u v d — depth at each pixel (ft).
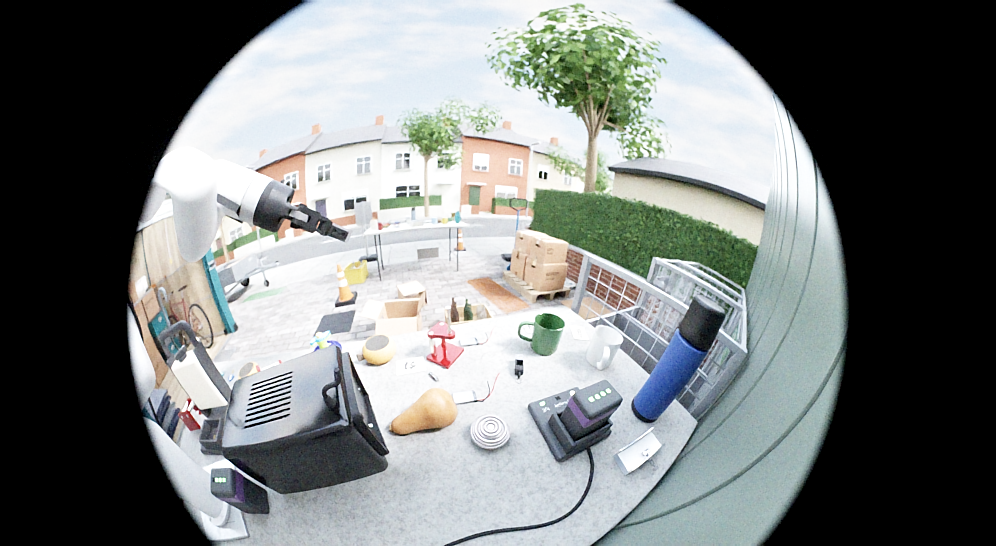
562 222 10.565
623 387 1.303
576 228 9.781
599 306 8.052
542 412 1.097
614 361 1.555
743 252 2.739
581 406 0.808
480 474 0.820
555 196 10.605
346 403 0.632
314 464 0.491
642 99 5.506
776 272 0.494
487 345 1.696
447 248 14.760
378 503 0.602
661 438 0.880
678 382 0.801
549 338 1.511
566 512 0.623
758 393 0.293
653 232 5.902
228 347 3.723
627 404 1.165
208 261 2.656
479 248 15.088
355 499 0.582
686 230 4.615
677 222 4.862
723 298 1.624
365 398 1.052
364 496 0.612
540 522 0.594
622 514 0.543
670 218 5.081
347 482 0.646
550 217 11.473
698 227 4.137
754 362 0.501
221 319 3.955
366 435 0.657
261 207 0.464
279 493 0.395
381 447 0.739
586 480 0.759
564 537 0.508
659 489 0.571
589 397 0.828
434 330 1.437
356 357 1.434
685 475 0.453
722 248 3.448
